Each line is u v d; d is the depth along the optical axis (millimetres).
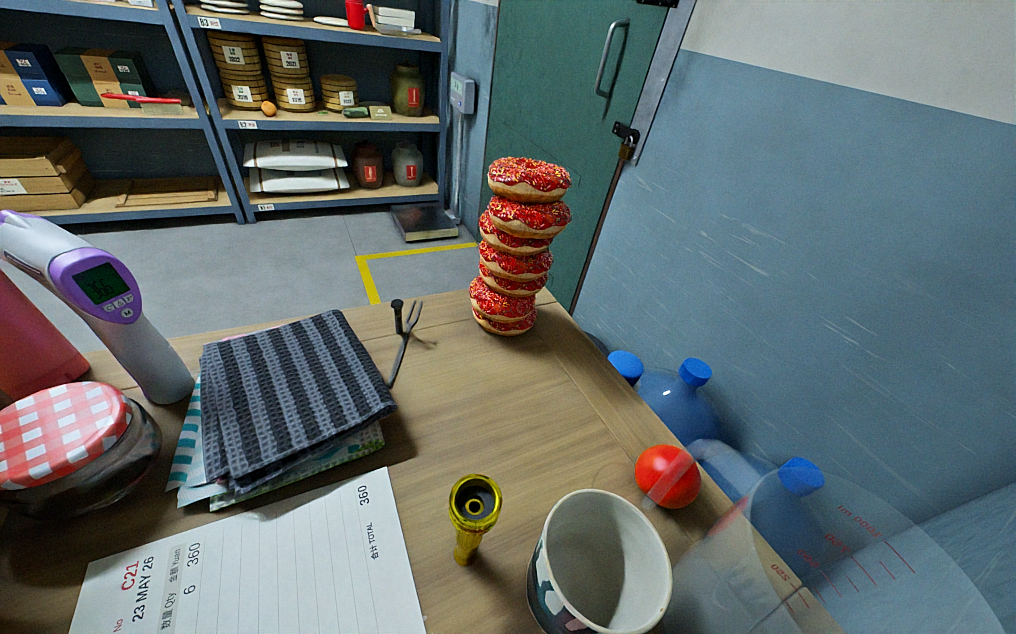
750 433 973
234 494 308
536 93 1497
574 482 362
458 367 451
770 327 874
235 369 361
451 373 443
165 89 1991
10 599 248
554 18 1315
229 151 1926
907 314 661
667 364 1177
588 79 1228
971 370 607
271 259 1962
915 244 635
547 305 567
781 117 771
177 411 362
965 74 553
